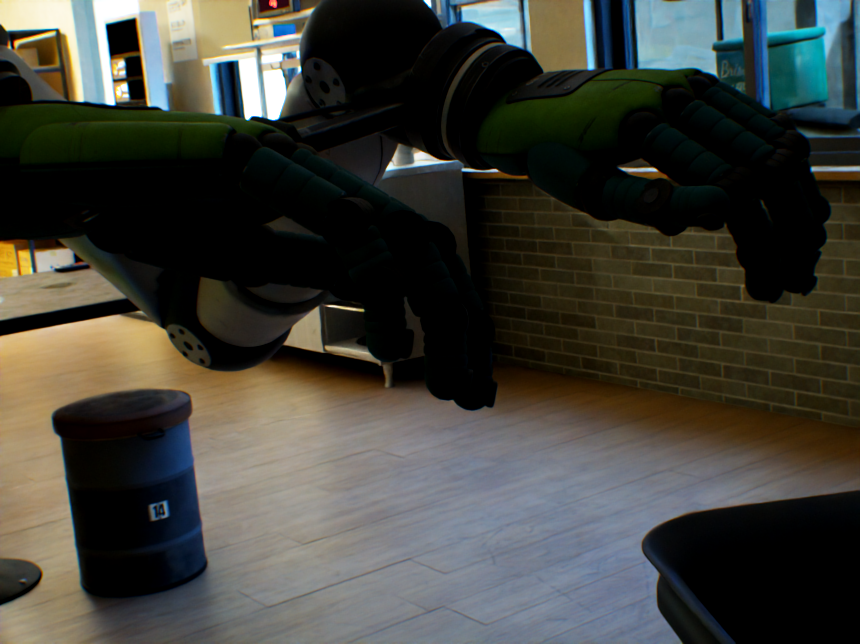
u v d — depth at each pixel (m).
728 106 0.530
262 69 6.211
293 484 3.905
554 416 4.416
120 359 6.150
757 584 0.433
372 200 0.379
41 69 8.343
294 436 4.459
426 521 3.464
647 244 4.549
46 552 3.486
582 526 3.318
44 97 0.918
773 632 0.434
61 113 0.379
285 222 0.741
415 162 5.238
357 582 3.075
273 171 0.361
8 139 0.372
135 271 0.901
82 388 5.565
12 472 4.319
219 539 3.466
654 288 4.559
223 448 4.385
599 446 4.017
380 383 5.153
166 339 6.580
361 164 0.683
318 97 0.638
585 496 3.551
